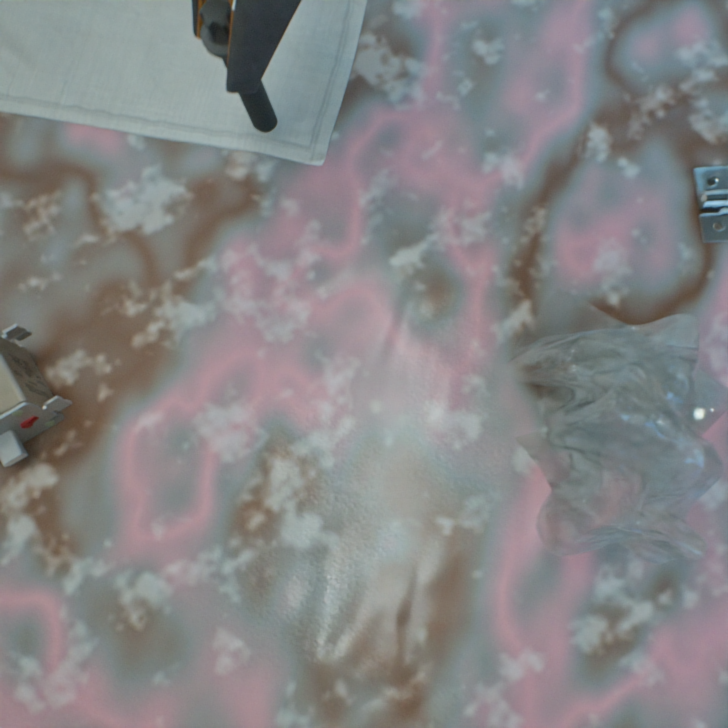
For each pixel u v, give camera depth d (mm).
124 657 287
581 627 292
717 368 315
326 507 300
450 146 335
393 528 299
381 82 342
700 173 332
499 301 320
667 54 347
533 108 340
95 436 305
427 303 319
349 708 284
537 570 296
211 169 331
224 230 325
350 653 289
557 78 343
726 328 319
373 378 312
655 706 286
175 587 293
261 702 284
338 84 340
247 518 299
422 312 318
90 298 317
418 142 335
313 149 333
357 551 297
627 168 334
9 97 336
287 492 301
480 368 313
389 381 312
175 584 293
